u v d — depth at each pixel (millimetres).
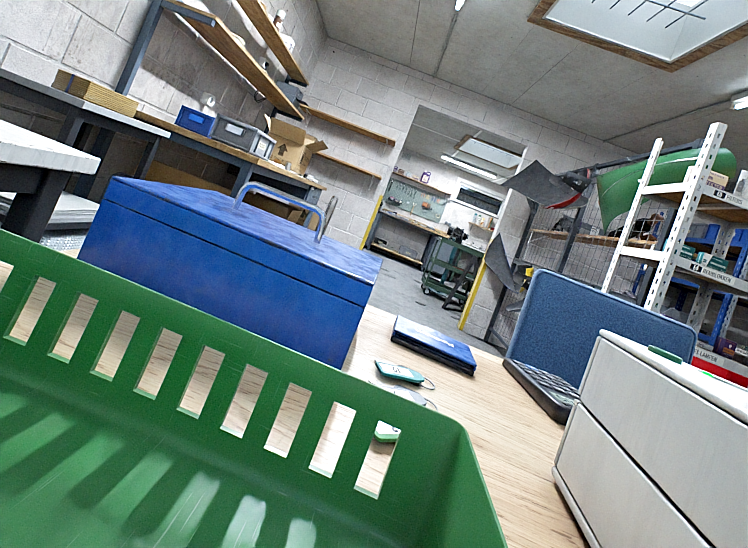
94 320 186
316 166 4038
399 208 8582
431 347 449
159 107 1959
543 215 3944
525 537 216
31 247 191
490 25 2741
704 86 2505
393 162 4017
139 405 181
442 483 169
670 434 196
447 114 4029
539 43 2724
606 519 218
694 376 213
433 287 5225
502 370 515
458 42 3150
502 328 3894
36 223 479
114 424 177
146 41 1642
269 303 303
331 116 3757
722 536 157
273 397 180
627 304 961
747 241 2877
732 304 2804
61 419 169
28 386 180
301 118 3352
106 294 187
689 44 2246
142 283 310
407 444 176
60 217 1230
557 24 2423
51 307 187
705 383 200
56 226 1217
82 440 163
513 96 3756
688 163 1921
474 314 3910
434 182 8591
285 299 302
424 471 175
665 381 211
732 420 169
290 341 300
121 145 1805
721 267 1674
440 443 176
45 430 162
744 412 166
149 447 171
